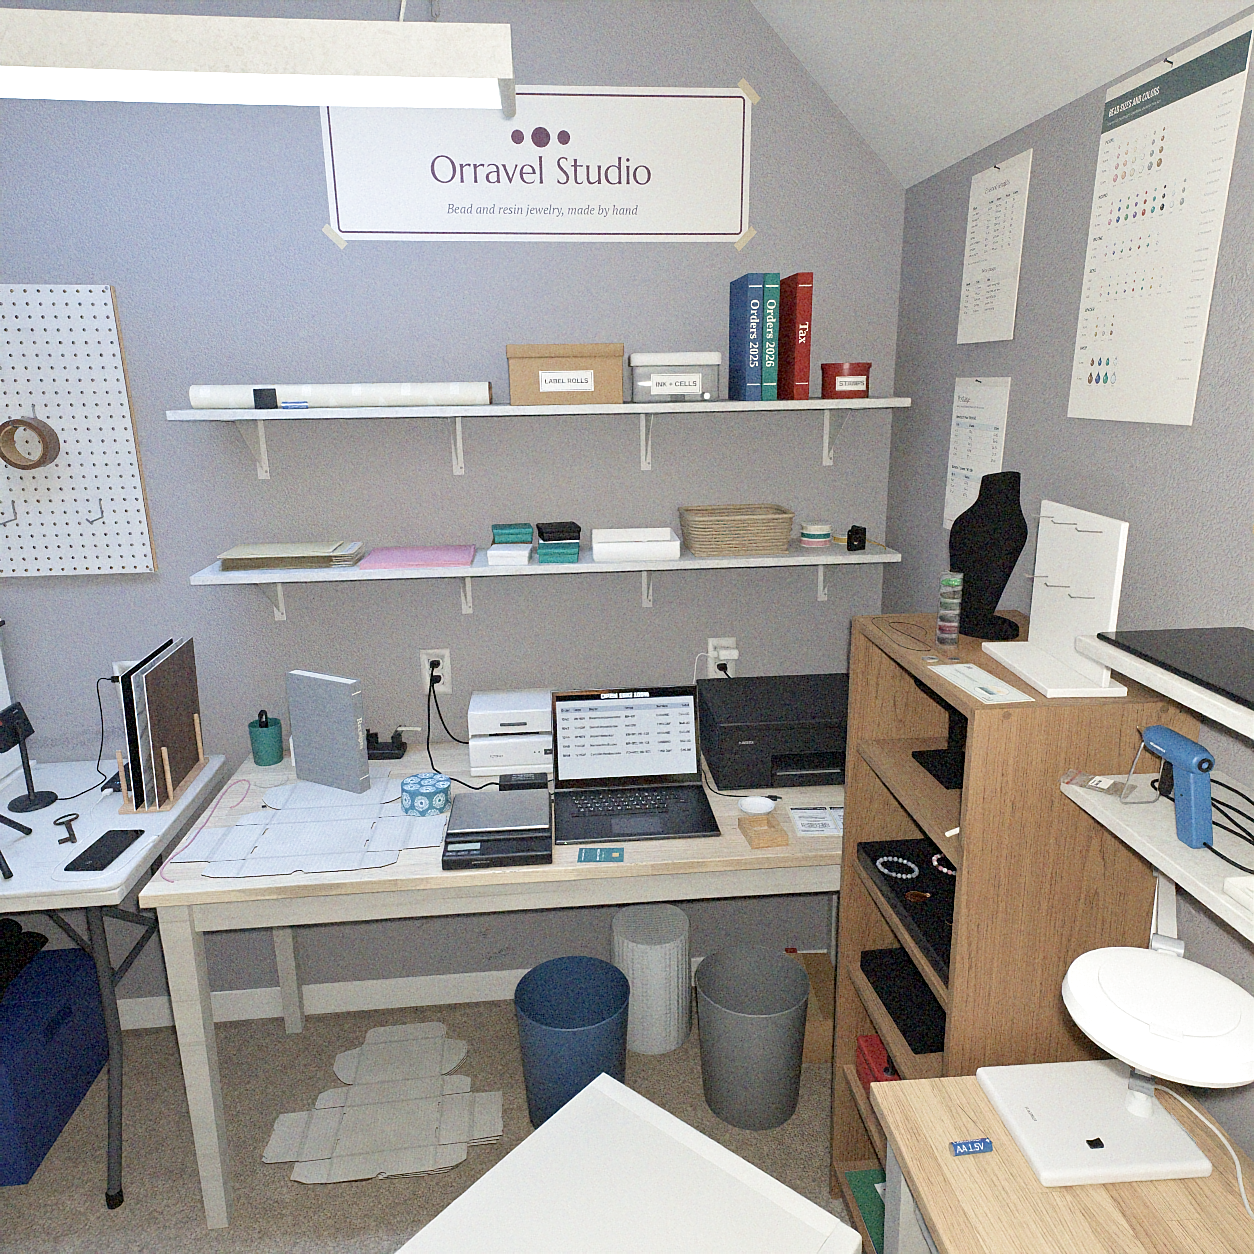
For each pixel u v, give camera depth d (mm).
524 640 2252
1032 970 1246
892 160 2014
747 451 2184
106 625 2159
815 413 2175
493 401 2107
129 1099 2181
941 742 1622
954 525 1519
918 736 1646
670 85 1978
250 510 2122
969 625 1477
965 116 1675
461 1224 967
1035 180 1537
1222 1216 1042
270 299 2016
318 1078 2226
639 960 2211
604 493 2180
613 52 1954
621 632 2268
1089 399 1392
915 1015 1553
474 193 1996
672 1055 2274
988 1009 1256
